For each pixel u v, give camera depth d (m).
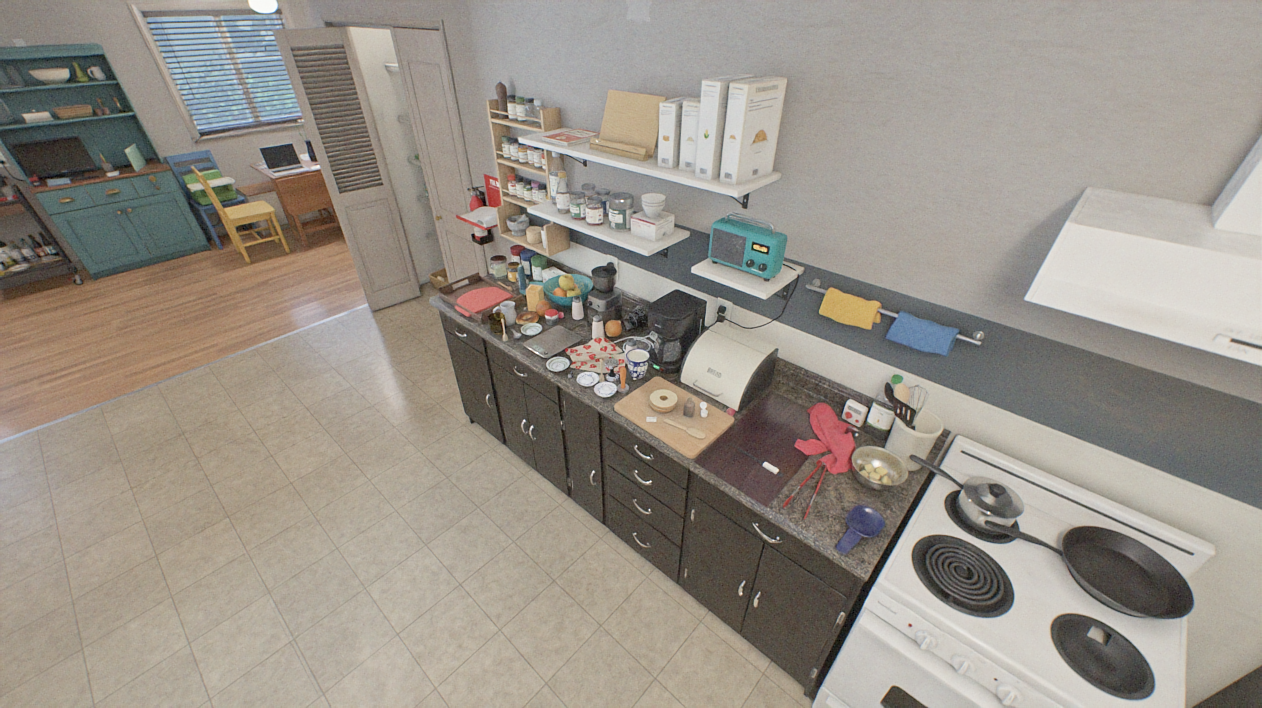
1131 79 1.086
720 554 1.865
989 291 1.438
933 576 1.353
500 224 2.758
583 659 2.060
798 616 1.707
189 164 5.310
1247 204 0.944
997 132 1.273
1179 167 1.094
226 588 2.319
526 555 2.443
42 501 2.728
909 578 1.362
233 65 5.323
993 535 1.511
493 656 2.072
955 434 1.688
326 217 5.730
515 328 2.390
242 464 2.932
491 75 2.485
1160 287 0.932
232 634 2.152
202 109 5.260
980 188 1.347
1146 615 1.218
